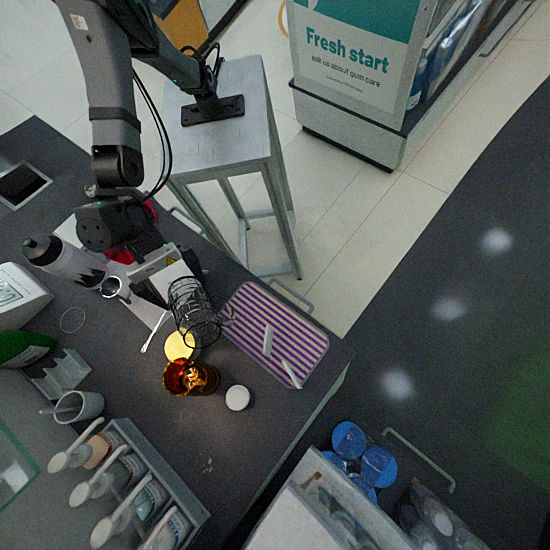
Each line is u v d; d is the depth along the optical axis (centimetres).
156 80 244.9
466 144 184.0
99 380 70.5
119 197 56.4
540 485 128.1
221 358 68.1
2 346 65.8
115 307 76.3
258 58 98.0
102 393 69.4
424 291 158.2
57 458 50.8
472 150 182.0
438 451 134.2
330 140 196.1
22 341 67.9
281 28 243.1
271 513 40.7
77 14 49.9
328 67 151.3
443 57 153.4
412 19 115.8
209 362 68.2
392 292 160.5
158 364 69.7
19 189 99.9
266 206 190.3
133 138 53.8
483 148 181.3
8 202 92.6
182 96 97.3
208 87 81.3
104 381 70.3
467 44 155.9
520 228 162.1
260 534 40.2
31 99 252.2
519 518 125.9
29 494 52.9
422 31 116.2
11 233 88.9
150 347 71.4
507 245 160.0
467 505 127.8
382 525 63.9
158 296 62.6
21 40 270.5
